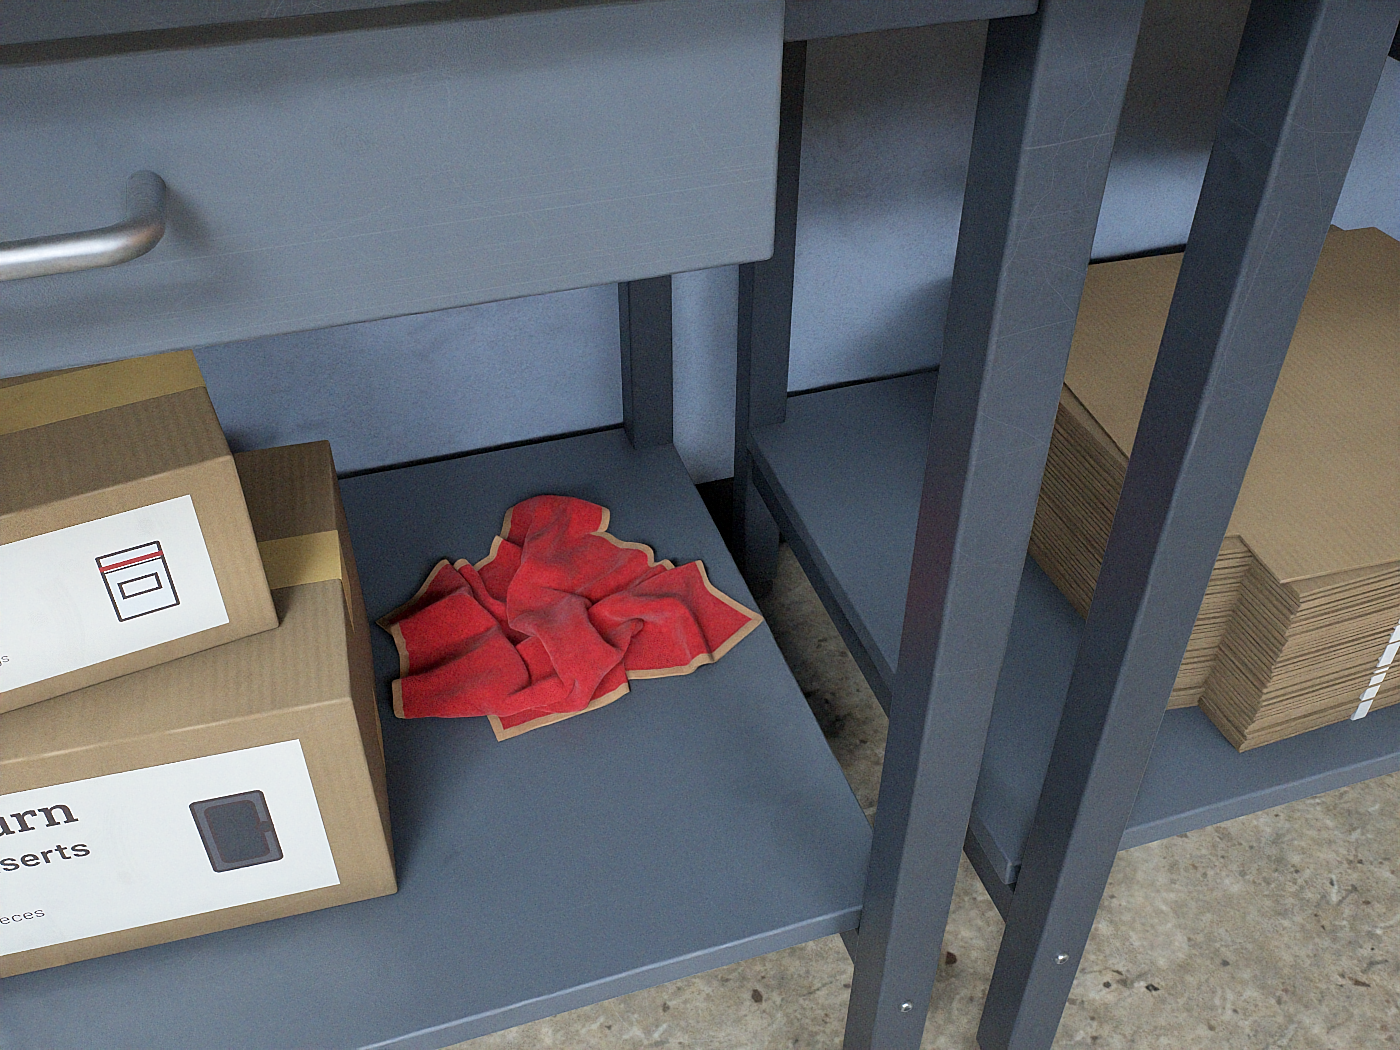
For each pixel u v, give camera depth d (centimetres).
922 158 126.4
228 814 78.9
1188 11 125.5
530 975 83.3
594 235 42.7
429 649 104.7
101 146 36.4
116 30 32.0
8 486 69.5
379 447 127.4
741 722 99.6
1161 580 67.0
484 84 38.6
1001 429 56.8
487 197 40.8
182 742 74.4
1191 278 58.8
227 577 76.1
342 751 78.2
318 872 84.3
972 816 94.3
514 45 38.2
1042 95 47.1
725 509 146.0
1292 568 88.8
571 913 86.8
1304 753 97.6
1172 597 68.2
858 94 120.1
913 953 82.9
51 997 82.0
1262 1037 105.0
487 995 82.3
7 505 68.3
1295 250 55.7
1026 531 61.4
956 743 70.2
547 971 83.5
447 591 108.1
